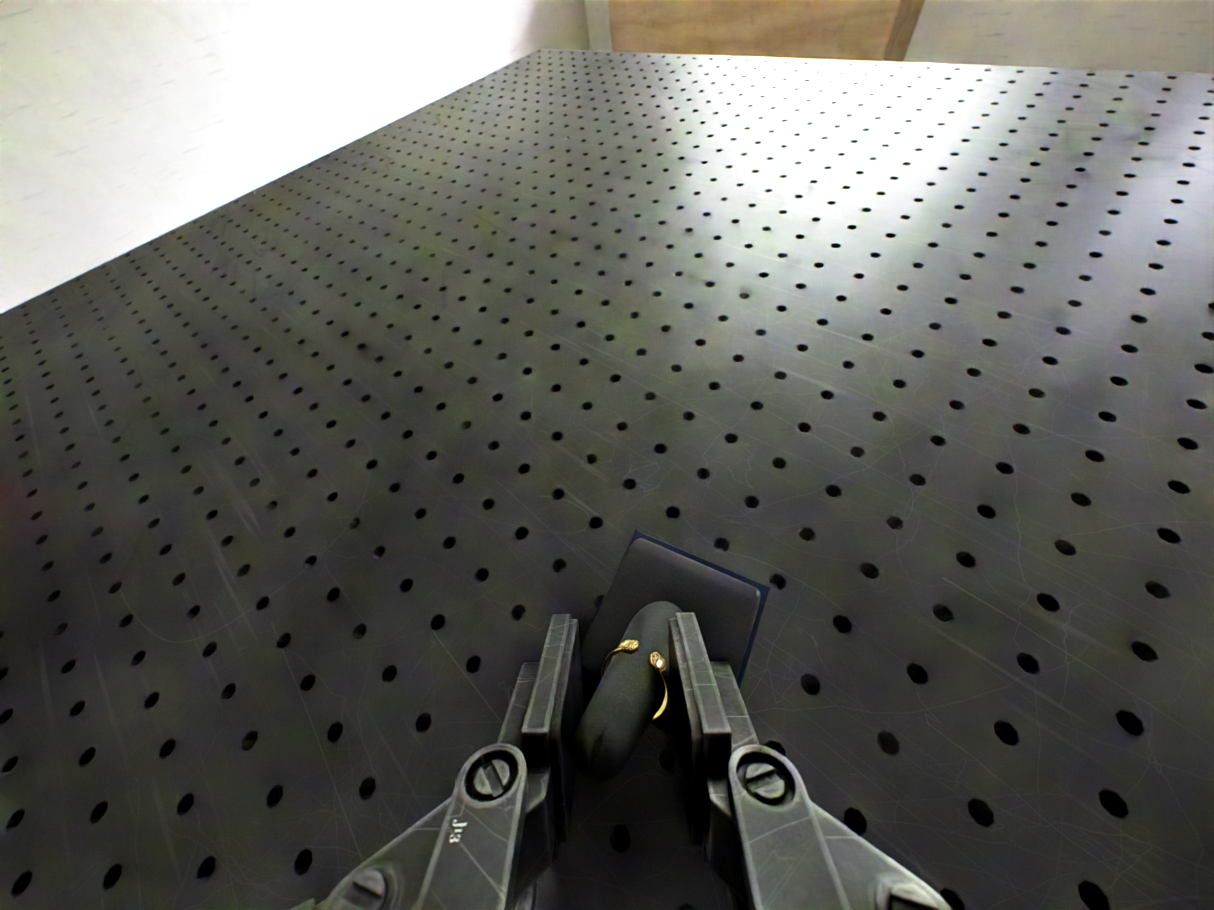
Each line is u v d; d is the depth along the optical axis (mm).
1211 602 136
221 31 1628
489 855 59
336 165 505
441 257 340
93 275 426
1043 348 202
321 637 175
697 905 115
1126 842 110
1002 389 192
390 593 181
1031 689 131
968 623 143
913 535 162
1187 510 153
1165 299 207
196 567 204
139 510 231
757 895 54
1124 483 161
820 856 57
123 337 344
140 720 166
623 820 128
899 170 310
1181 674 127
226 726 160
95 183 1577
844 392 205
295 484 225
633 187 359
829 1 1688
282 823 140
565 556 179
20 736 170
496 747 76
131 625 191
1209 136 277
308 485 223
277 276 365
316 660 169
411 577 184
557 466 206
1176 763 117
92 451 267
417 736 149
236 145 1805
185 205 1777
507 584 175
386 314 305
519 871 70
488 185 406
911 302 232
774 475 185
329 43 1870
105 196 1609
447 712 152
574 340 257
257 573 197
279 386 276
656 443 205
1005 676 133
